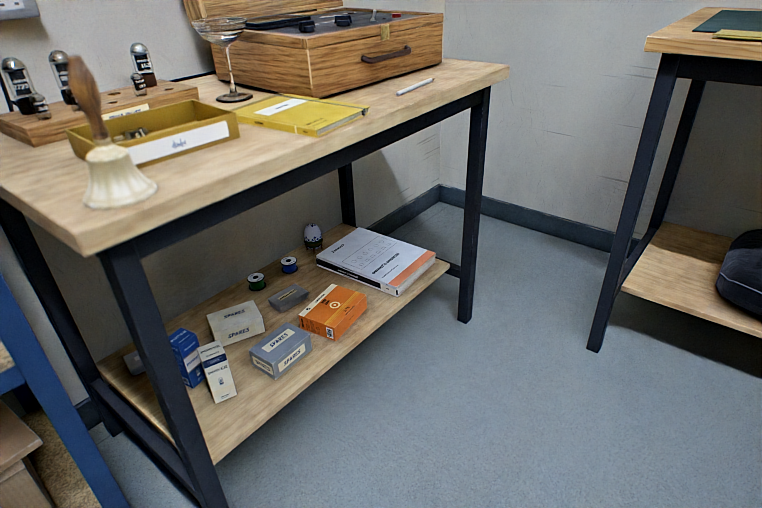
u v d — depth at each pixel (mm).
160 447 973
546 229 2005
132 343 1211
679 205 1658
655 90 1038
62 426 753
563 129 1794
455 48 1923
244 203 713
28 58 913
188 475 836
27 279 1031
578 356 1418
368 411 1270
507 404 1277
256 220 1473
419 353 1446
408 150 1989
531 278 1754
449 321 1566
